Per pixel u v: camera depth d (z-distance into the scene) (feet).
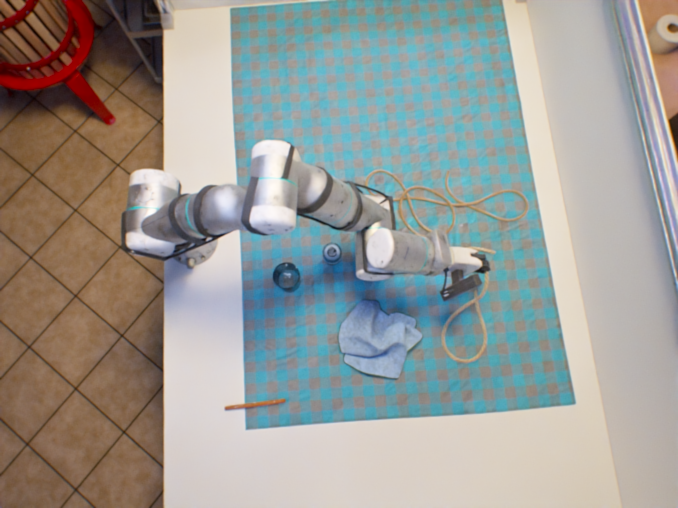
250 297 5.432
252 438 5.109
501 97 5.934
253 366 5.267
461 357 5.265
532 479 4.994
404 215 5.622
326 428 5.123
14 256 8.420
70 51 7.927
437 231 4.412
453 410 5.146
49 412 7.847
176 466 5.056
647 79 3.955
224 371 5.262
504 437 5.085
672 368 4.011
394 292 5.427
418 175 5.727
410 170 5.742
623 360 4.702
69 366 8.003
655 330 4.188
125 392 7.903
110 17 9.445
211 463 5.059
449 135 5.835
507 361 5.251
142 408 7.846
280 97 5.968
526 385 5.194
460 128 5.853
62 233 8.502
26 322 8.168
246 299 5.427
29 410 7.857
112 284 8.295
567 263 5.482
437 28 6.156
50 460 7.688
